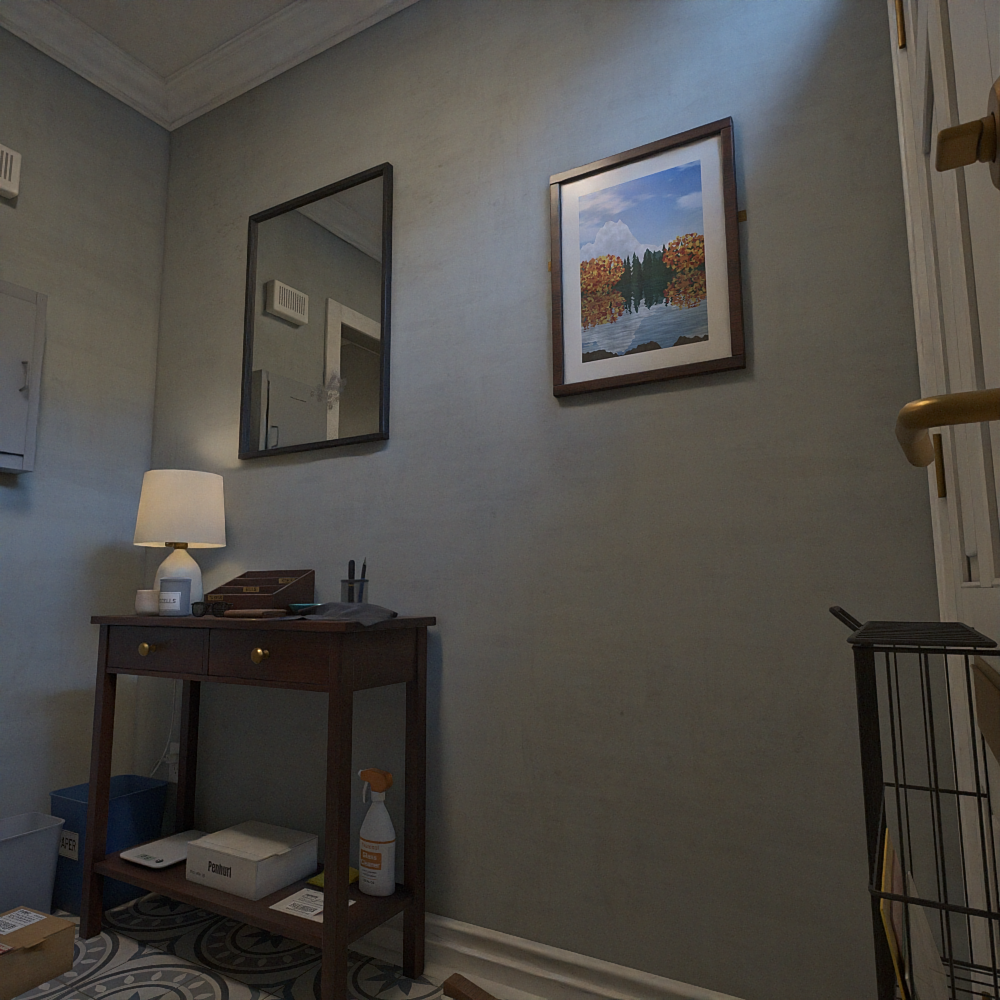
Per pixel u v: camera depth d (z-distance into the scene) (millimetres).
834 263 1336
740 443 1388
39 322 1998
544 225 1674
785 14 1436
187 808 2001
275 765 1921
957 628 712
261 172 2232
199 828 2045
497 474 1664
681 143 1502
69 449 2132
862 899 1201
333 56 2120
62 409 2122
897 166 1299
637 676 1441
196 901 1564
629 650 1455
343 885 1380
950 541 1071
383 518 1825
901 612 1218
